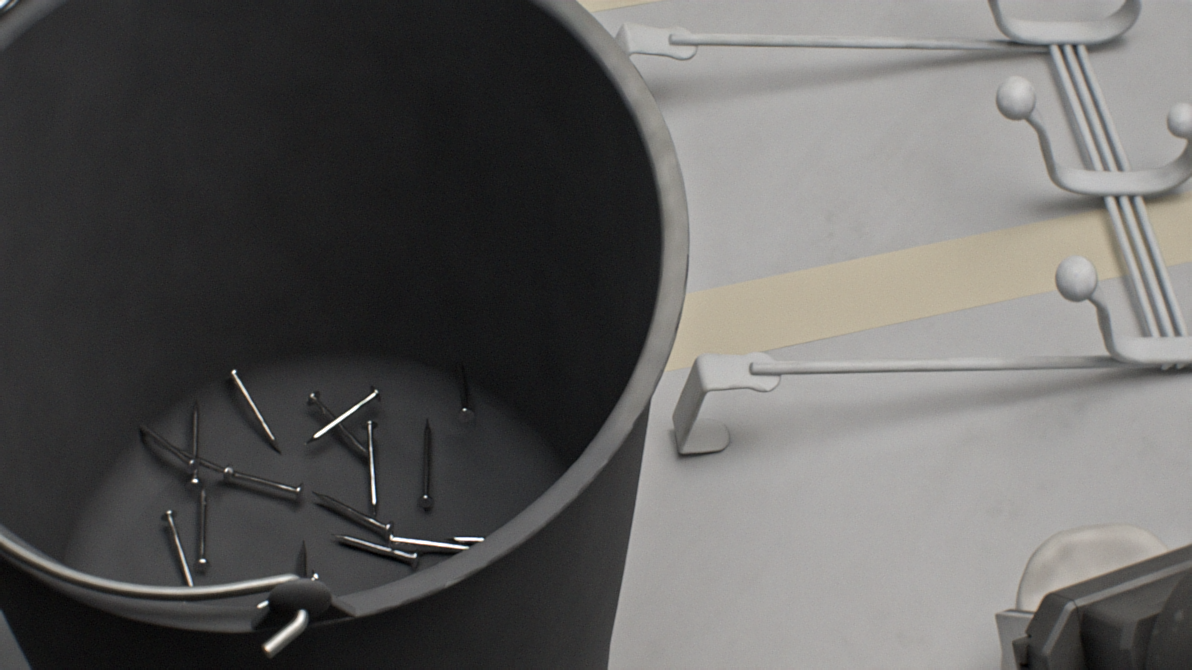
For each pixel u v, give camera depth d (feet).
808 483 3.572
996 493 3.567
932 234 3.833
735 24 4.074
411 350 3.570
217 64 3.130
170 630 2.498
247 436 3.571
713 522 3.533
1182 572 2.981
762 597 3.465
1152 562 3.033
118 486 3.493
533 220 3.215
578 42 2.892
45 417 3.259
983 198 3.875
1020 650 2.996
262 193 3.327
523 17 2.958
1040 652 2.955
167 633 2.506
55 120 3.023
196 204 3.296
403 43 3.110
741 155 3.916
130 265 3.293
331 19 3.099
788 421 3.632
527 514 2.511
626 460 2.733
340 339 3.572
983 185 3.890
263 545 3.469
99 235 3.211
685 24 4.072
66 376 3.284
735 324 3.729
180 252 3.343
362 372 3.609
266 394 3.598
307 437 3.572
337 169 3.309
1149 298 3.770
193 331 3.463
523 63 3.018
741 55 4.035
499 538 2.494
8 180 2.993
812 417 3.637
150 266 3.323
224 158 3.257
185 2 3.034
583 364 3.287
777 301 3.754
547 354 3.378
